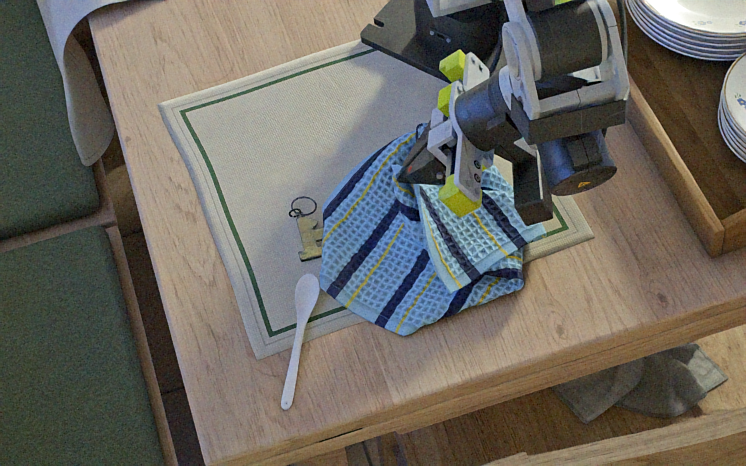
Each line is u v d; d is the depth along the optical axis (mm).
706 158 1423
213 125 1515
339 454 1520
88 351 1713
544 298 1358
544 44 1148
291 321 1368
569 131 1191
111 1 1614
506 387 1340
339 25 1581
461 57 1339
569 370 1351
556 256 1384
